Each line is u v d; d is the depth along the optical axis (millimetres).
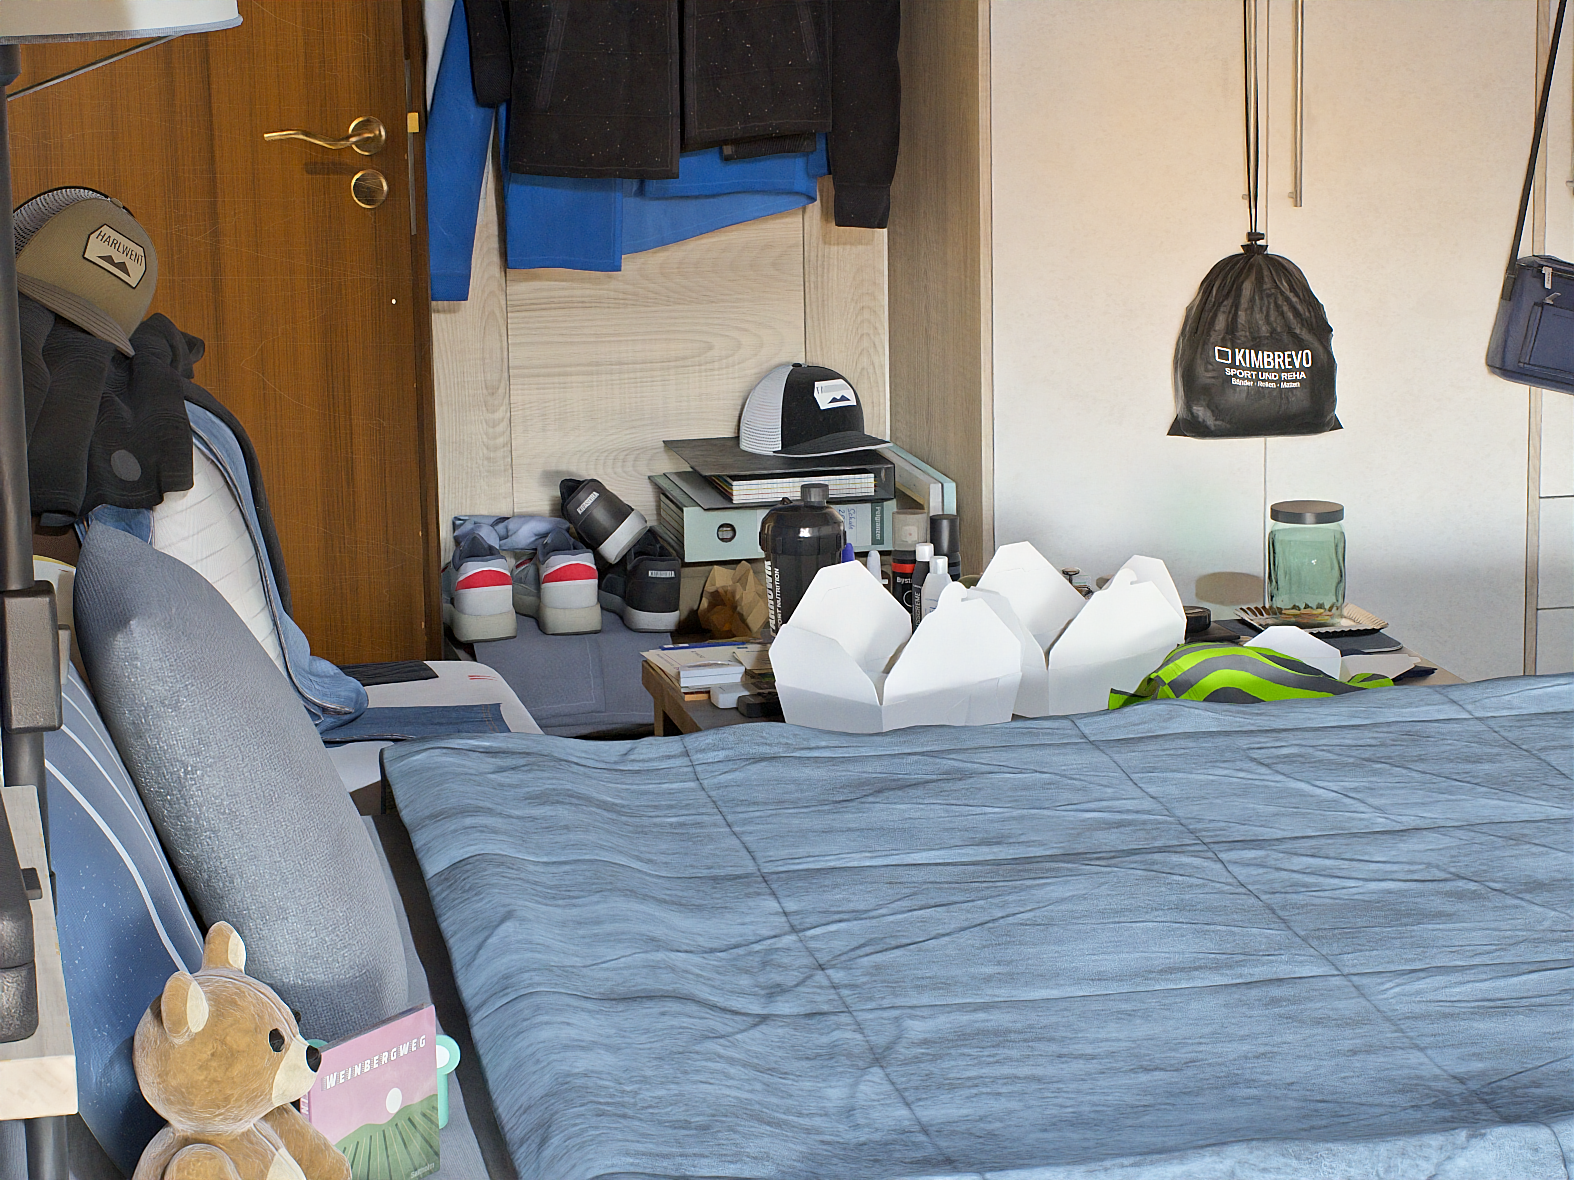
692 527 5682
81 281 4108
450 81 5622
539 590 5735
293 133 5214
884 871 3380
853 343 5982
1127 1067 2860
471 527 5795
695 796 3650
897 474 5814
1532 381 5608
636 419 5933
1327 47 5517
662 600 5657
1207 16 5469
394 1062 2750
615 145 5544
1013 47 5416
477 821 3430
